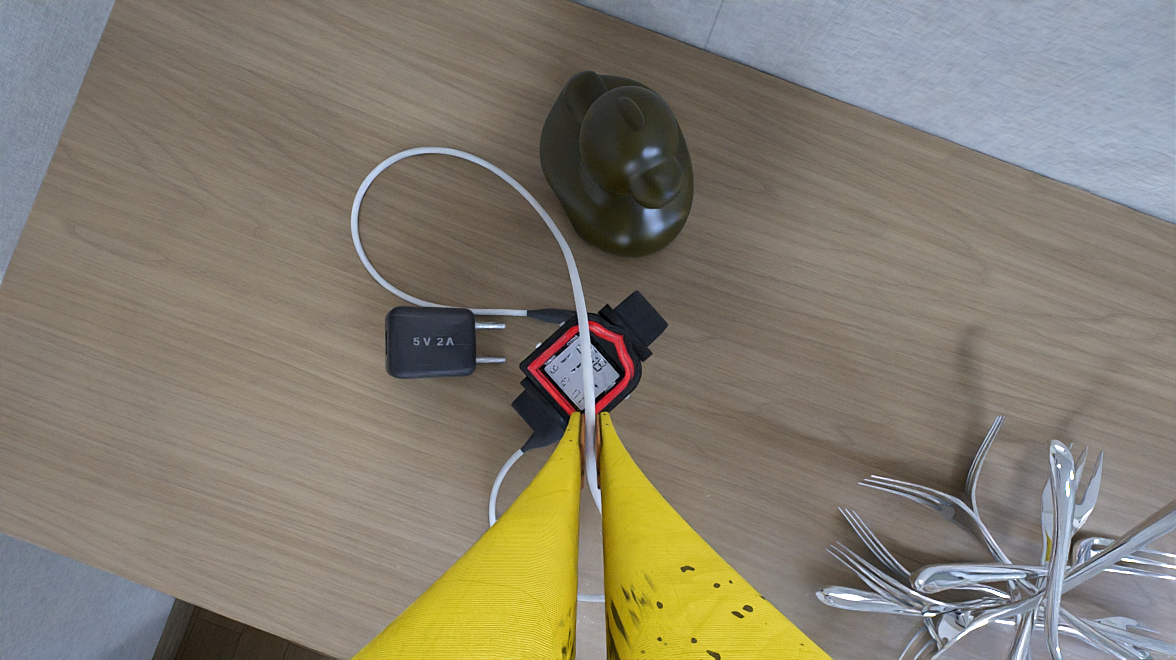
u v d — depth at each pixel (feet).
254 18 0.880
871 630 0.861
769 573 0.862
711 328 0.872
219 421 0.862
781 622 0.226
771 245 0.876
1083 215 0.881
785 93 0.883
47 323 0.865
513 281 0.871
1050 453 0.651
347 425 0.863
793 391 0.870
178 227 0.870
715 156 0.879
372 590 0.857
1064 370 0.874
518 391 0.867
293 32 0.880
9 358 0.863
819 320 0.873
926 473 0.868
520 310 0.853
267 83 0.877
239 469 0.860
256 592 0.856
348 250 0.871
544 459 0.864
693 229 0.876
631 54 0.883
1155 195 0.844
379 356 0.867
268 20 0.880
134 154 0.873
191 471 0.860
